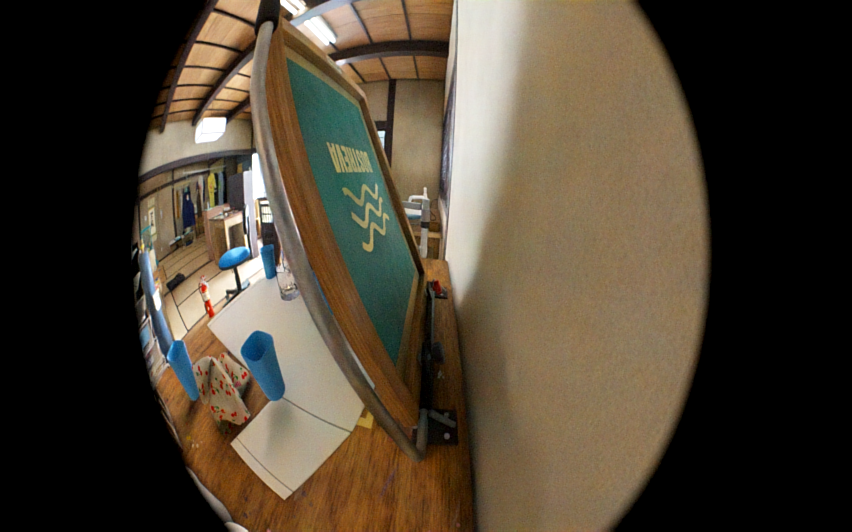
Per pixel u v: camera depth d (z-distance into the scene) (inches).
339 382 12.01
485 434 7.47
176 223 65.96
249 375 8.73
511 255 7.80
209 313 39.85
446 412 10.81
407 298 17.10
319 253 6.55
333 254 7.13
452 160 37.55
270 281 21.64
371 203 15.11
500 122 9.22
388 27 51.54
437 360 12.08
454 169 33.59
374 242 13.59
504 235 8.79
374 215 15.06
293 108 5.95
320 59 9.45
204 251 87.44
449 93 53.77
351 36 53.68
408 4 39.39
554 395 3.47
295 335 14.85
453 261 28.24
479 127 14.38
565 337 3.60
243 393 7.60
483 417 8.32
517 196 7.35
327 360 13.51
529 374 5.02
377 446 8.56
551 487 2.06
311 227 6.30
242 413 5.89
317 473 5.95
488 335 9.84
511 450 4.71
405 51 62.88
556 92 3.79
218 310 46.40
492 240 10.67
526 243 6.43
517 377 5.79
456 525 4.56
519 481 3.47
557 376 3.57
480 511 4.89
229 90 45.23
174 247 63.73
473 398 10.74
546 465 2.68
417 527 4.54
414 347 13.39
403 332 13.78
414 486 6.66
